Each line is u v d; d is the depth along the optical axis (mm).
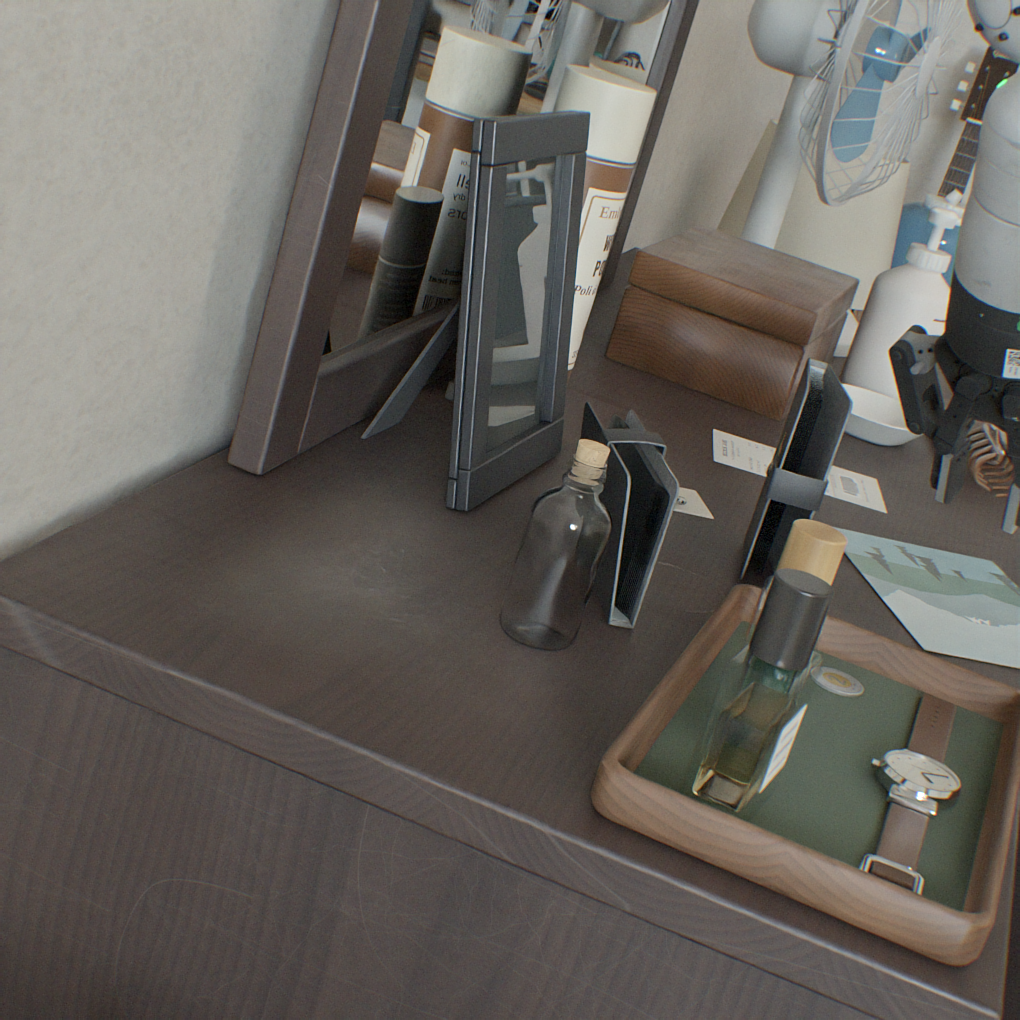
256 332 1036
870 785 807
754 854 700
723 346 1386
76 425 860
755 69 2357
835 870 690
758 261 1495
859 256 2035
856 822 768
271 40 910
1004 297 901
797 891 697
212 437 1030
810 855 693
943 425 1012
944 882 739
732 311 1377
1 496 814
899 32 1519
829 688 896
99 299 835
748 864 702
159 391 937
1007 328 912
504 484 1052
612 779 713
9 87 697
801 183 2017
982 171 879
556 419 1129
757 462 1264
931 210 1479
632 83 1233
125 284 855
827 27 1618
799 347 1368
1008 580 1168
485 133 946
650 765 765
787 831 743
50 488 858
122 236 834
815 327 1372
